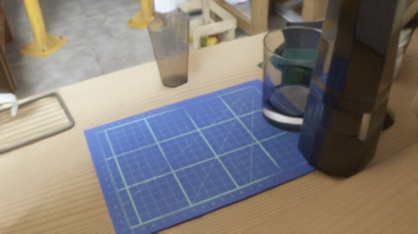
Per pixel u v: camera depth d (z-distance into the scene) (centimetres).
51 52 233.8
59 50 237.9
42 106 51.8
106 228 35.8
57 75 214.1
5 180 41.1
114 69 215.3
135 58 223.5
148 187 39.2
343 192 35.2
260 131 45.1
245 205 37.2
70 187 40.0
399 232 31.2
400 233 31.2
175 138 44.9
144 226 35.5
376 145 39.3
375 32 29.8
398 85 51.5
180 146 43.8
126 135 45.7
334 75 33.2
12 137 46.9
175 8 47.3
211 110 48.6
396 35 30.8
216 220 36.0
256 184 38.8
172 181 39.7
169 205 37.3
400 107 47.7
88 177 41.1
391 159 38.0
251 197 38.0
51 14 285.9
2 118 50.2
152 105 50.6
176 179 39.9
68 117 48.7
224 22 209.8
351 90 33.0
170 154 42.9
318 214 33.4
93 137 45.7
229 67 57.0
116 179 40.3
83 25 264.9
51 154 44.2
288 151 42.3
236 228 35.2
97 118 49.1
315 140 38.2
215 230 35.2
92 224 36.2
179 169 41.0
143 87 54.0
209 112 48.4
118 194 38.7
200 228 35.4
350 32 30.3
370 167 37.4
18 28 270.5
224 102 49.8
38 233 35.5
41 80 211.1
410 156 38.2
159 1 46.3
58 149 44.8
